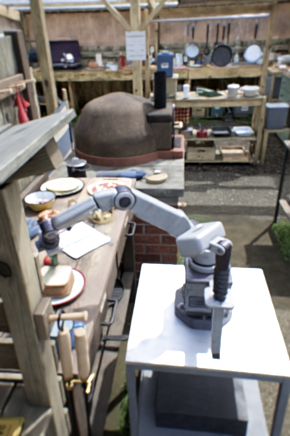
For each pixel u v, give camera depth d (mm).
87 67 6781
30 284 686
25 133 531
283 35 6442
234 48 6537
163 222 1161
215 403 1459
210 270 1253
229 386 1522
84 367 778
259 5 3904
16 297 681
